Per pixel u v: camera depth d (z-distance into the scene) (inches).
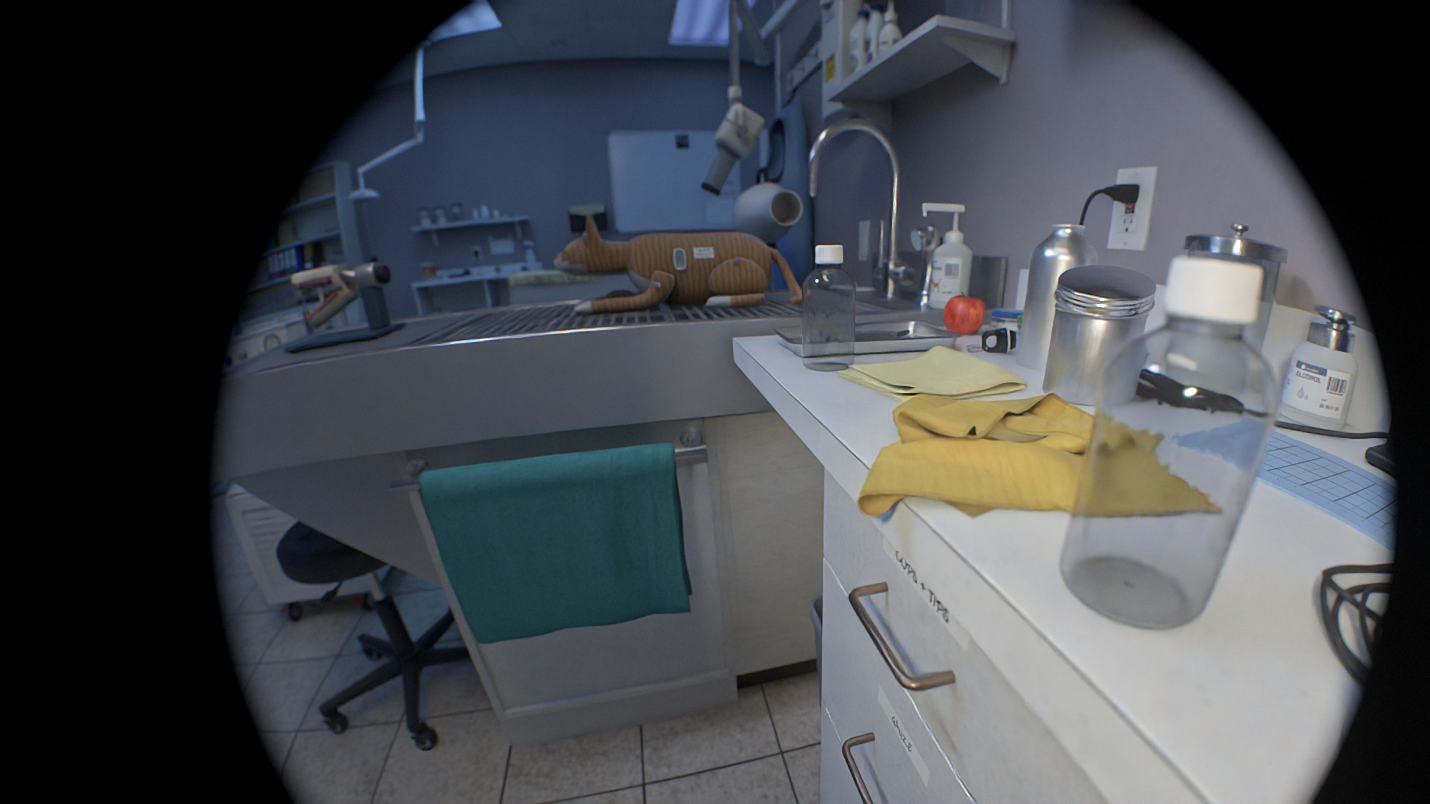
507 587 33.49
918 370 21.60
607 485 32.61
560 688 44.02
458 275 169.49
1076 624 7.72
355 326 45.01
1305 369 16.42
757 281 42.05
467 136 159.98
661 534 35.16
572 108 166.38
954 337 27.22
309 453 29.31
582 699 44.74
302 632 57.23
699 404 35.69
